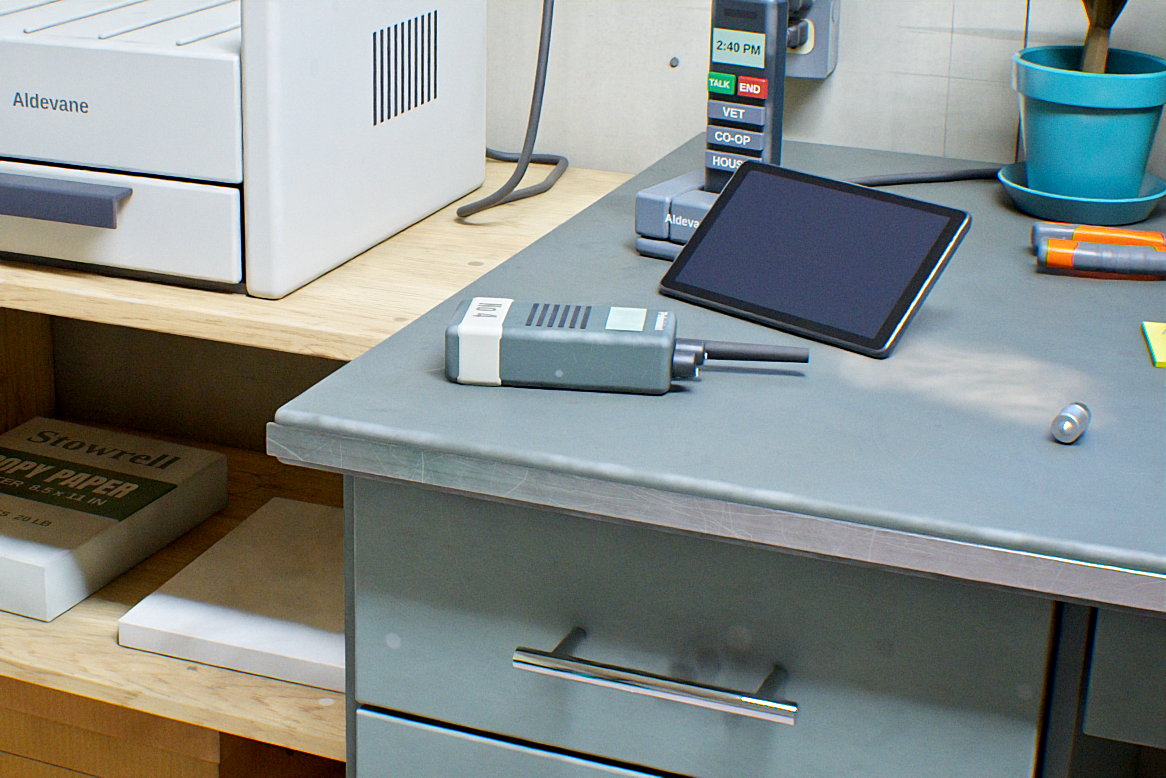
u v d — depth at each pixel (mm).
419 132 1612
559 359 1127
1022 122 1491
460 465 1063
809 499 988
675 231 1363
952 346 1204
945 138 1669
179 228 1453
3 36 1483
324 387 1140
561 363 1127
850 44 1683
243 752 1710
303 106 1431
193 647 1616
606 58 1782
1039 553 941
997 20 1623
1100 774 1255
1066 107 1441
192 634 1615
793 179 1296
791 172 1300
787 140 1720
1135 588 923
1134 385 1137
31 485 1833
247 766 1720
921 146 1681
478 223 1639
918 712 1017
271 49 1387
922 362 1177
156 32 1491
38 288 1485
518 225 1633
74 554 1705
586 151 1814
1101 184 1457
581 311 1158
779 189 1297
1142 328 1231
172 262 1464
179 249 1458
